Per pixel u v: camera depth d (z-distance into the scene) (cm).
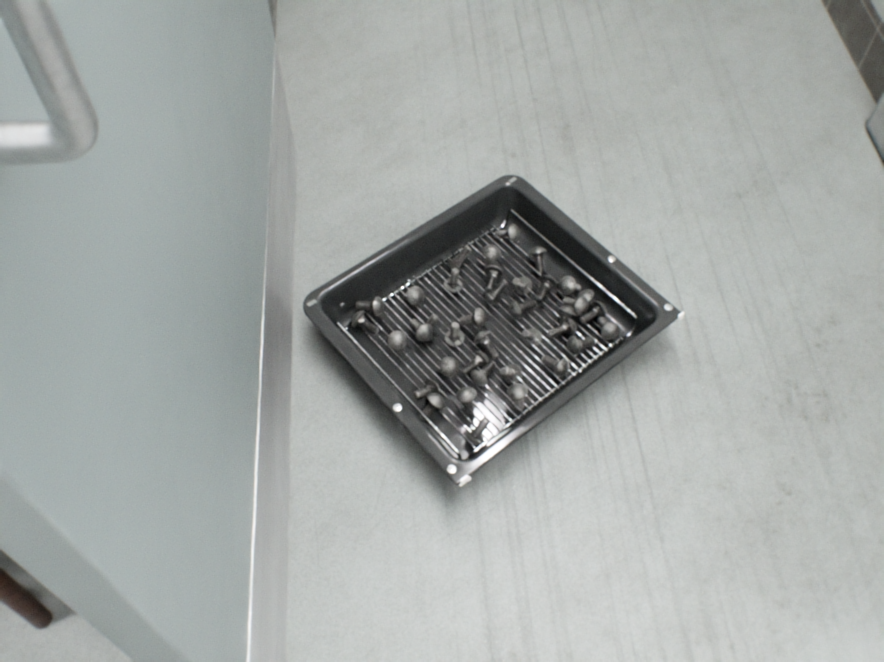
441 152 164.7
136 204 58.5
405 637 114.3
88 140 35.5
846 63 179.8
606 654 113.2
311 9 189.1
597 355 137.3
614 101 172.9
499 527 122.9
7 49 39.8
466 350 139.5
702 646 113.8
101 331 50.1
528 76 177.1
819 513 124.3
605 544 121.6
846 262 150.1
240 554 86.5
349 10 189.0
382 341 140.4
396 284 146.1
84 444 46.3
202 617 69.6
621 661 112.7
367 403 134.1
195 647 66.8
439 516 123.8
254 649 90.2
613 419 132.7
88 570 47.2
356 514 123.9
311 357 138.8
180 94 73.2
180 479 65.4
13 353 38.5
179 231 69.9
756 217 155.9
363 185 159.8
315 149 165.0
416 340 140.5
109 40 54.9
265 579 99.5
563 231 144.9
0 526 41.4
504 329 141.8
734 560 120.3
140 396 56.7
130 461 53.9
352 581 118.5
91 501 46.8
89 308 48.3
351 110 171.1
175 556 62.7
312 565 119.7
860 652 113.5
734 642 114.1
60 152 35.6
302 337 140.9
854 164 163.4
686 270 149.0
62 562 45.9
